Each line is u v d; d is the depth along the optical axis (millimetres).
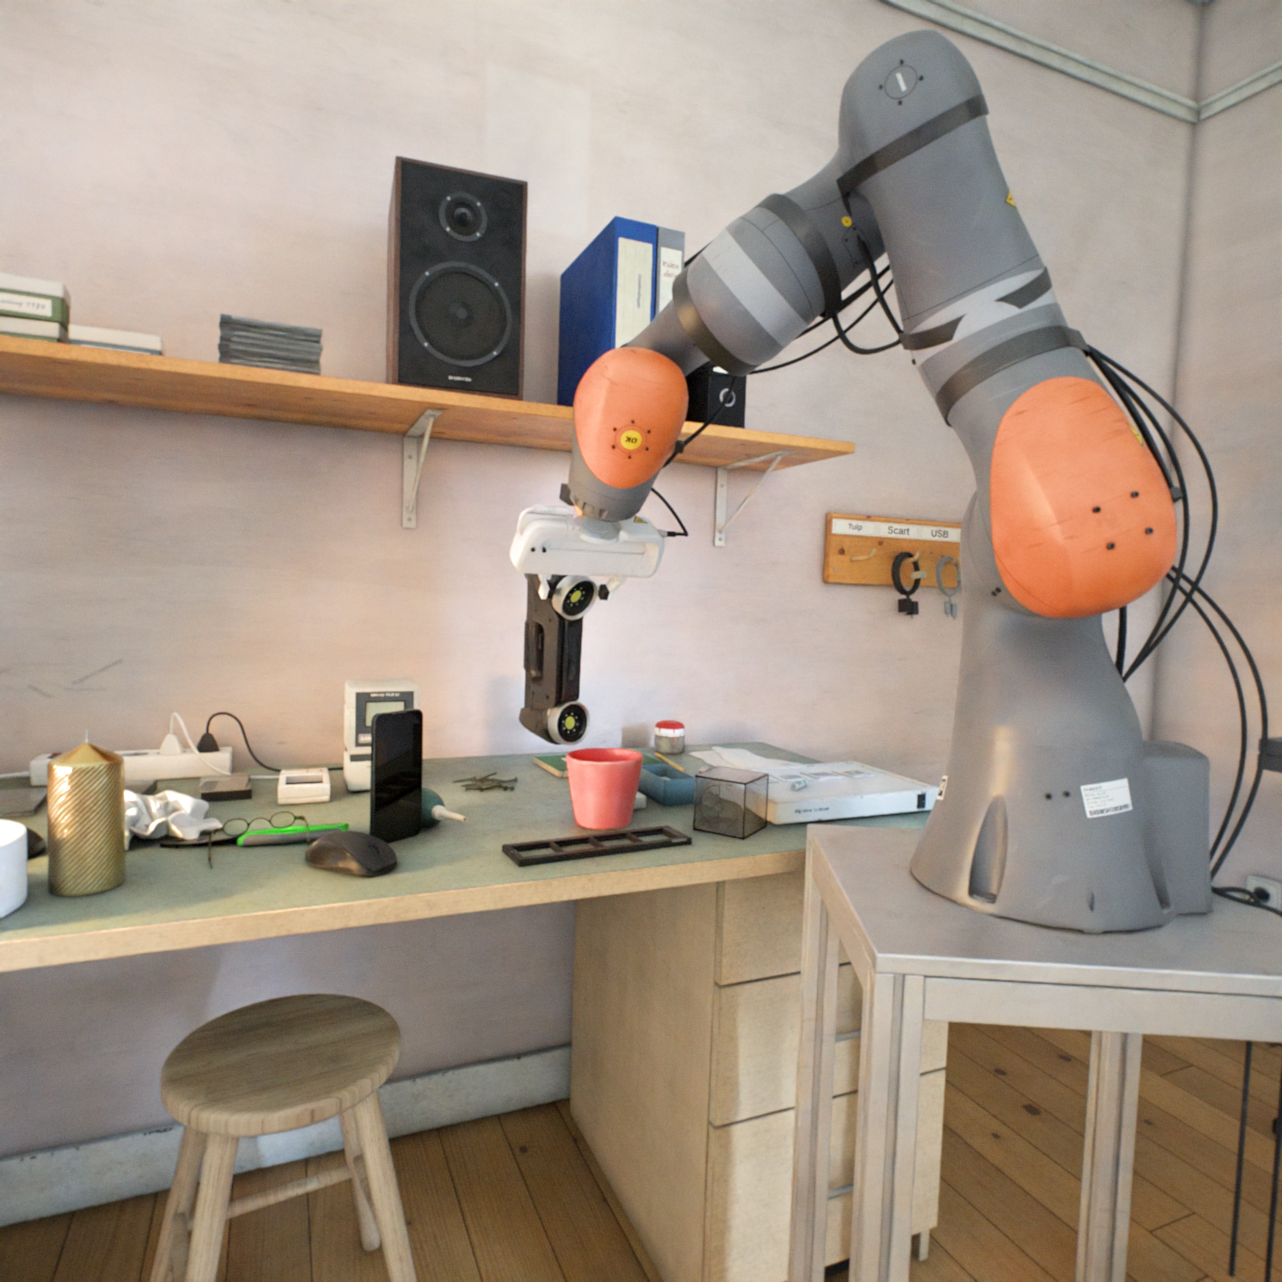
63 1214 1369
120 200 1323
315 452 1463
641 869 965
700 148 1718
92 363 1077
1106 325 2225
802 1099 1025
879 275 885
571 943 1722
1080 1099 1778
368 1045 1098
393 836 1032
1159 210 2277
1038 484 718
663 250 1386
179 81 1344
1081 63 2105
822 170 867
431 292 1244
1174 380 2347
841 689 1955
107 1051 1396
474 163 1538
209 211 1373
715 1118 1132
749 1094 1151
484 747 1620
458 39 1512
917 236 755
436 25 1496
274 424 1434
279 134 1407
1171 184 2289
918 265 769
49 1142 1371
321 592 1482
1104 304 2216
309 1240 1332
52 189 1287
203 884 872
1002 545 766
